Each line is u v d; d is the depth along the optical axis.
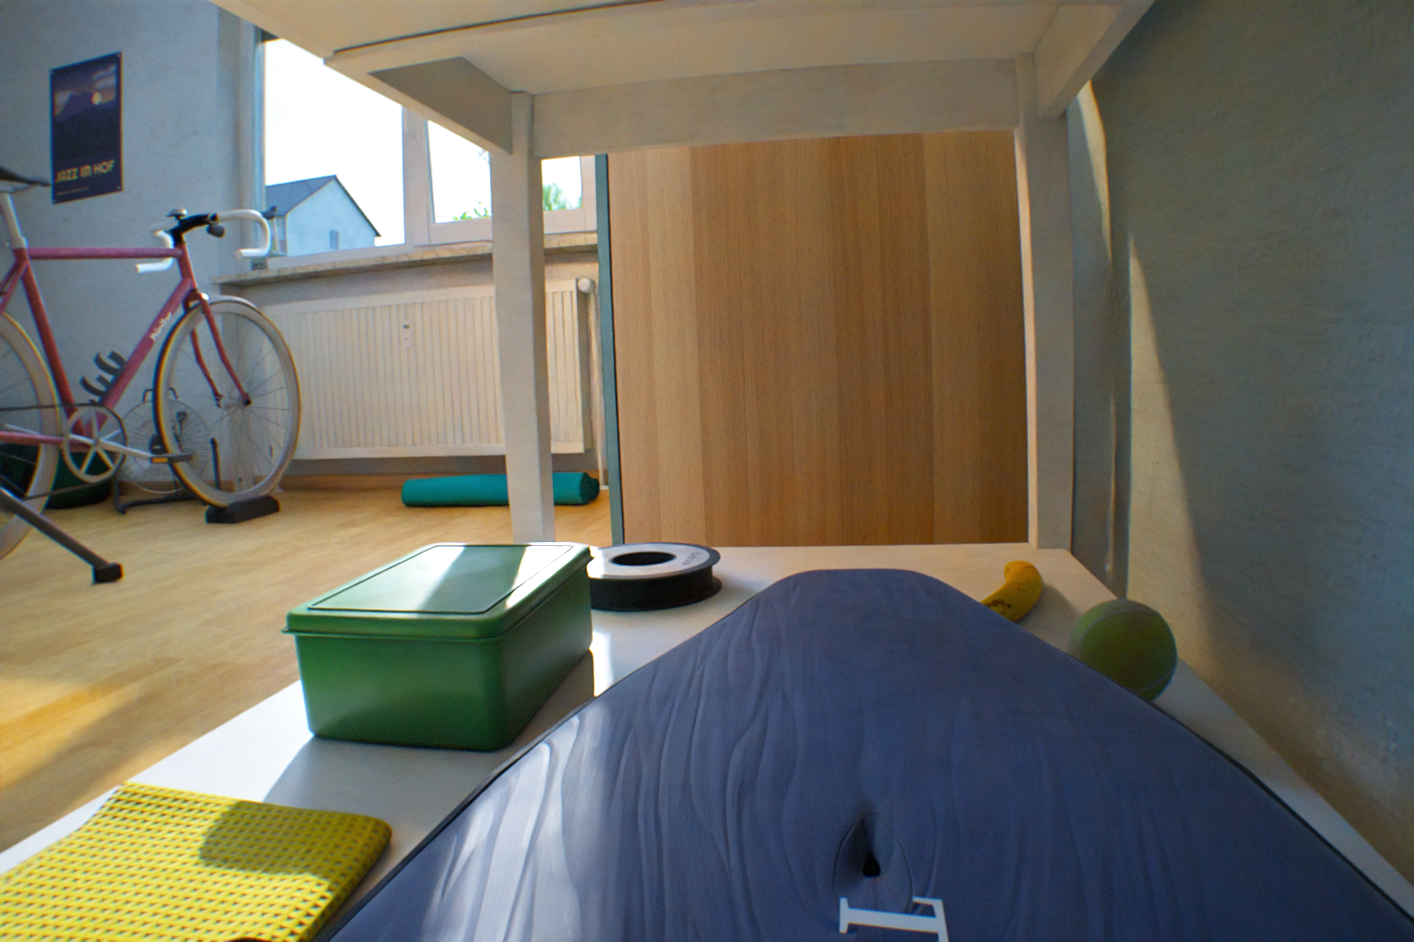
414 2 0.510
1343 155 0.408
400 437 2.930
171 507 2.756
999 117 0.857
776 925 0.202
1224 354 0.592
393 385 2.909
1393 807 0.369
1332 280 0.432
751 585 0.797
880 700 0.347
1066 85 0.717
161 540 2.137
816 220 1.080
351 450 2.957
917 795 0.265
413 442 2.920
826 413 1.104
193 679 1.088
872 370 1.089
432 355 2.874
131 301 3.034
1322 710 0.446
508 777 0.301
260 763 0.431
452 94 0.770
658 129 0.912
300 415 2.985
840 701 0.348
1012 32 0.773
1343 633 0.427
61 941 0.256
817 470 1.114
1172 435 0.710
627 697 0.372
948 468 1.088
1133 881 0.206
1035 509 0.884
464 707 0.447
